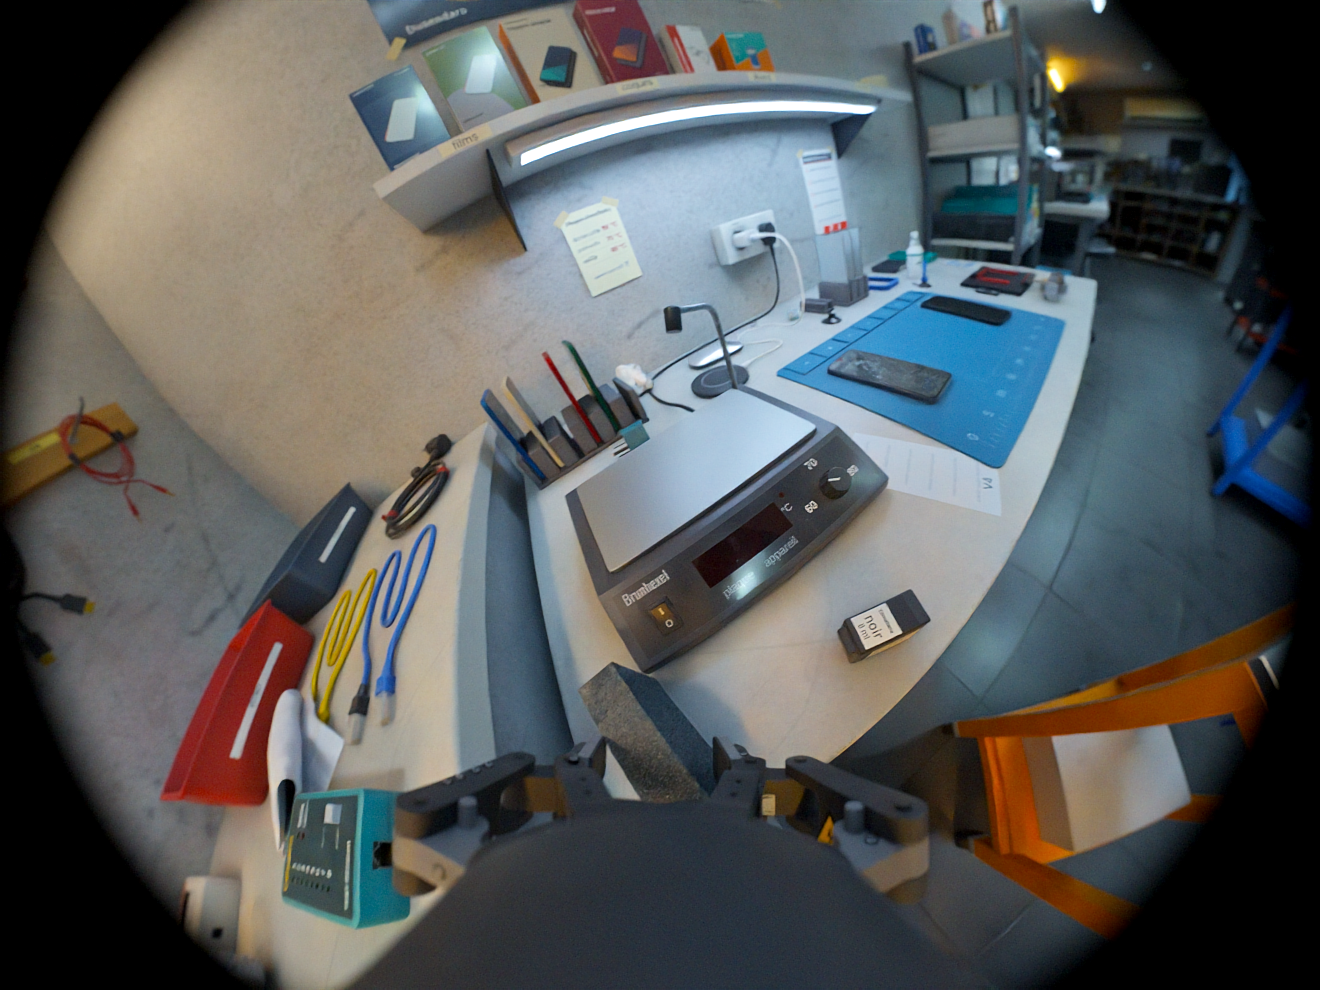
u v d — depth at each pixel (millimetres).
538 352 483
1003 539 140
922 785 364
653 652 182
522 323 447
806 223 549
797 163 460
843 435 226
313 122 140
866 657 134
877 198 577
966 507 169
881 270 575
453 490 320
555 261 417
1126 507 398
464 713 120
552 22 155
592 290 465
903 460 225
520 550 356
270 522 331
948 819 279
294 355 287
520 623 254
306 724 112
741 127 385
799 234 558
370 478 438
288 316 257
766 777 74
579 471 422
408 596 203
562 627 245
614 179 378
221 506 242
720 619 185
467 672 143
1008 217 443
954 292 394
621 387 436
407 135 181
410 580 220
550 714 197
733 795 55
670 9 213
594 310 487
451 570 206
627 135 321
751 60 237
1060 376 182
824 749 116
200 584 168
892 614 124
